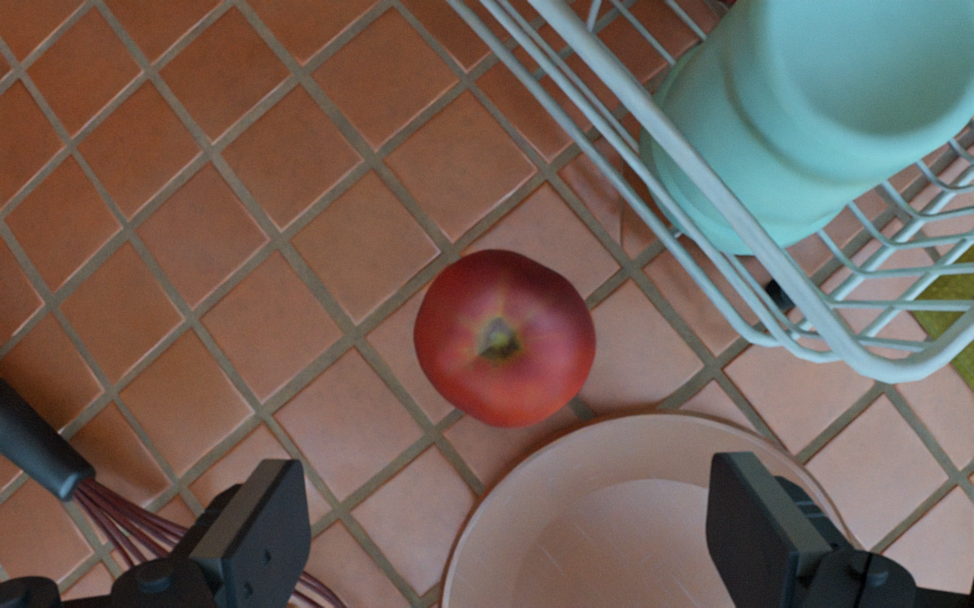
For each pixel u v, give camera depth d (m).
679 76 0.218
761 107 0.155
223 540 0.097
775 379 0.266
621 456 0.258
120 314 0.293
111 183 0.295
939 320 0.258
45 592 0.082
